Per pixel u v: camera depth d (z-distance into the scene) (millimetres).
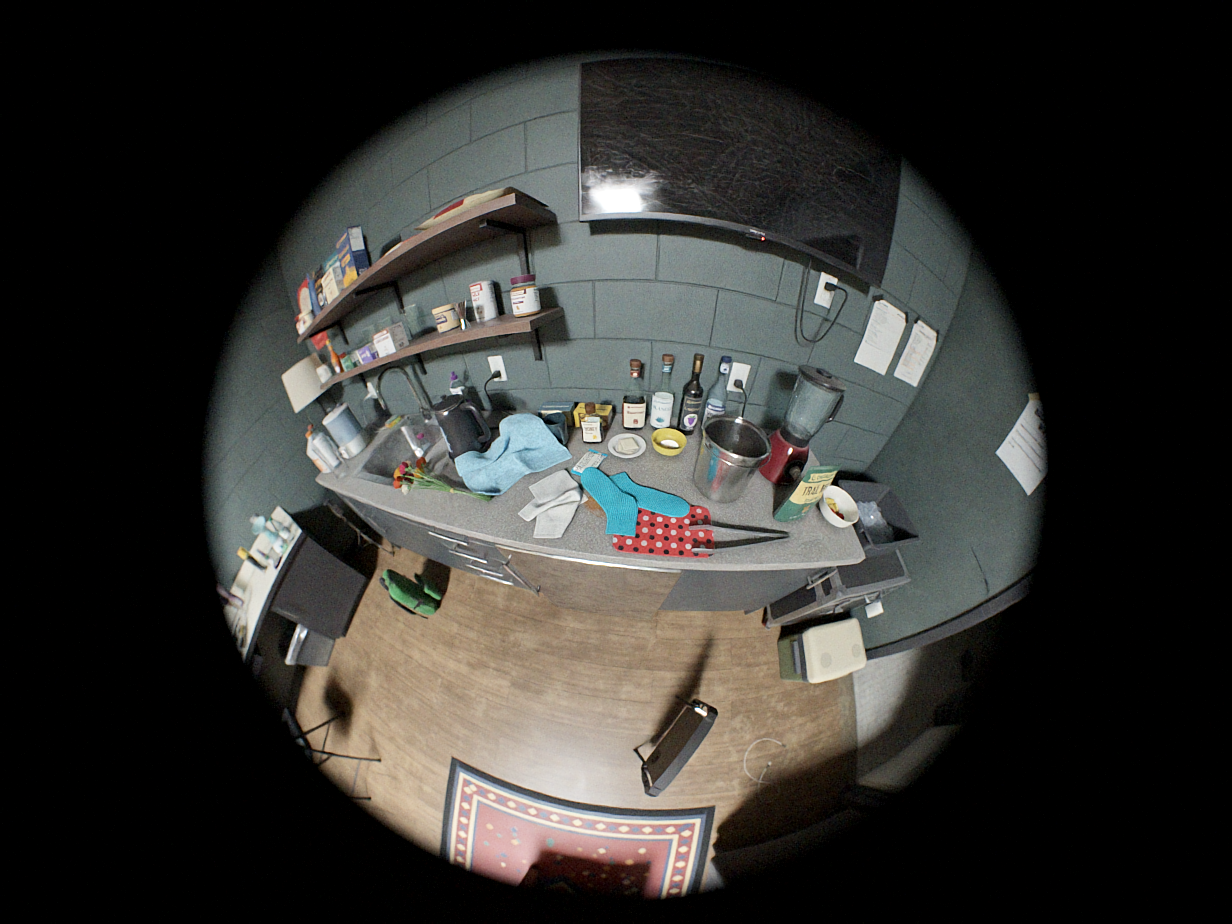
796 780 376
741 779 474
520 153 257
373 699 540
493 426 901
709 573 650
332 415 613
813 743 512
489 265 538
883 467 817
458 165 238
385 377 861
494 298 590
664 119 161
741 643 1031
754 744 609
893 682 563
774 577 663
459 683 808
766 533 541
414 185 238
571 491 615
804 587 787
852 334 530
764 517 590
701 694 857
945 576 353
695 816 351
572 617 1169
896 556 623
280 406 499
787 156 166
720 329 656
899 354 493
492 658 951
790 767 450
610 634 1109
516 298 495
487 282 533
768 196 276
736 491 587
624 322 686
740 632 1077
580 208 373
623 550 529
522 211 320
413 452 1056
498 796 381
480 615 1118
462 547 805
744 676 896
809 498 500
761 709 745
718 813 344
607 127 189
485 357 804
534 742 657
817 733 548
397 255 296
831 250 322
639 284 589
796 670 726
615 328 704
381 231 326
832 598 603
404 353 529
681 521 585
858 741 399
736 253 468
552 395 922
